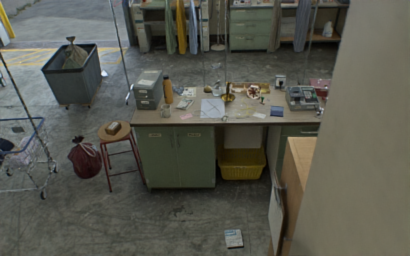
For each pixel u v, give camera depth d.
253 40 5.606
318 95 2.768
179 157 2.780
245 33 5.530
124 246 2.645
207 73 5.180
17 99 4.678
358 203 0.416
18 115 4.325
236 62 5.487
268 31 5.498
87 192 3.147
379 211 0.361
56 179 3.307
